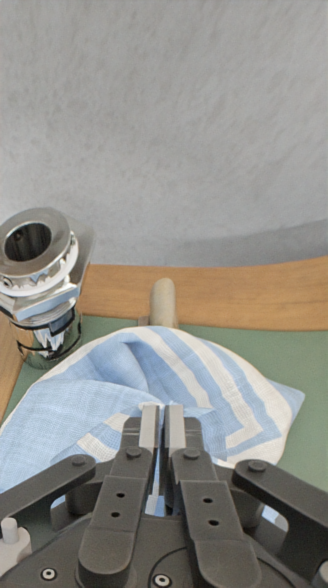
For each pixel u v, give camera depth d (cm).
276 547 12.2
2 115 28.2
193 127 26.0
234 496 12.4
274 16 23.6
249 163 26.7
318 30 23.8
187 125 25.9
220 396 22.8
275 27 23.7
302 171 26.8
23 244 23.8
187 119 25.8
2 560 11.8
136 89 25.4
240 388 22.1
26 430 25.0
